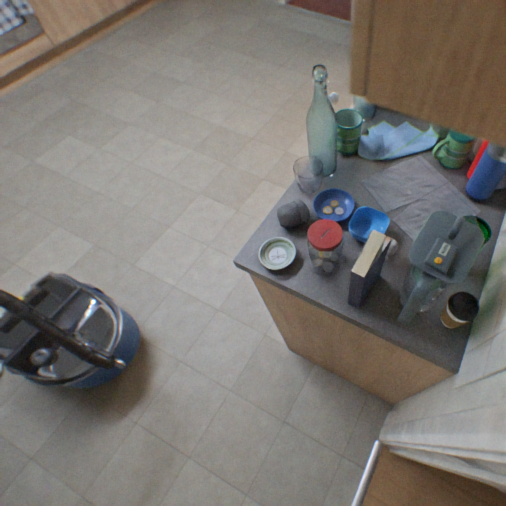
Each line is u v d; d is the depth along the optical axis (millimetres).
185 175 2167
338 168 999
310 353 1410
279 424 1447
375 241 658
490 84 246
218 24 3151
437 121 290
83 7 2683
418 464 1386
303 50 2963
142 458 1369
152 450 1384
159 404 1474
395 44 254
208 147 2305
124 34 3015
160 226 1958
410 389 1075
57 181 2111
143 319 1668
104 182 2118
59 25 2586
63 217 1971
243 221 1993
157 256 1854
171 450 1386
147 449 1386
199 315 1687
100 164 2195
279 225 886
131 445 1391
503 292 641
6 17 2233
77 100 2523
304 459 1383
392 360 890
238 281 1790
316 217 903
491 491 1345
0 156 2207
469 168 1014
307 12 3317
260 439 1416
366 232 876
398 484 1348
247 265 822
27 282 1753
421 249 577
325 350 1206
